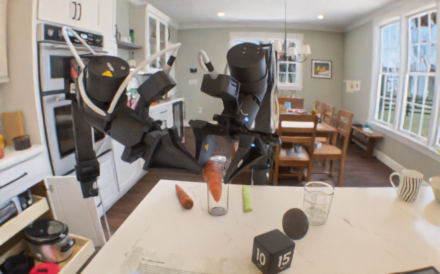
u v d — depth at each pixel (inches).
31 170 48.10
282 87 231.00
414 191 24.64
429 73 93.78
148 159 12.61
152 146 12.40
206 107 247.68
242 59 13.97
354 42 184.47
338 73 219.30
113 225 79.54
